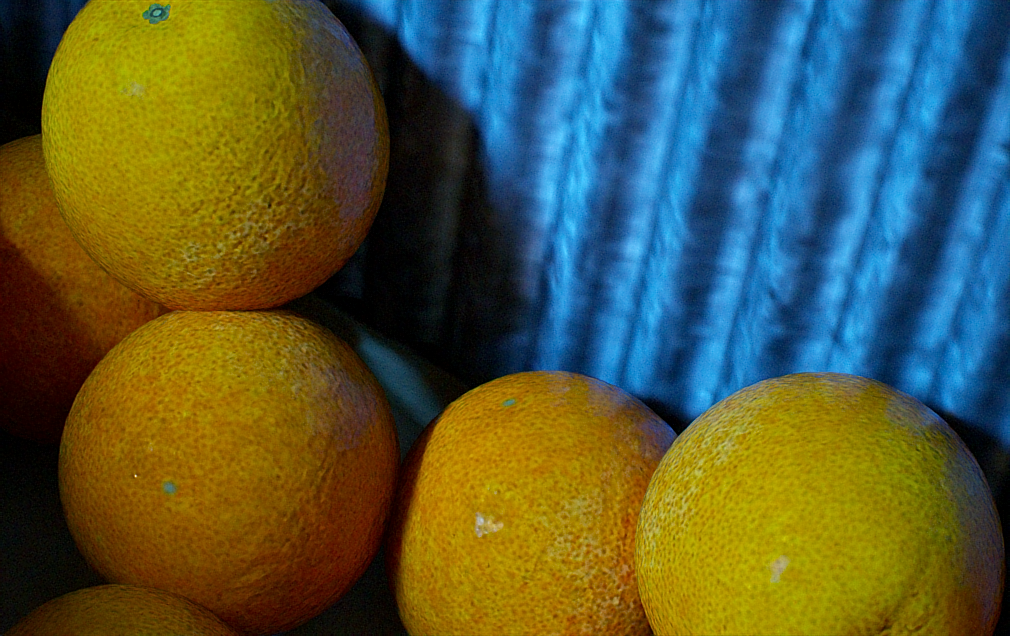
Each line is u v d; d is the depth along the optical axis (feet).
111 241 1.962
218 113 1.903
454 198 2.132
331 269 2.008
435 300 2.217
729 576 1.819
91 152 1.930
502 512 1.969
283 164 1.924
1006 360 1.893
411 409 2.290
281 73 1.920
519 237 2.106
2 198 2.099
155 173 1.915
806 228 1.920
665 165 1.985
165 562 1.946
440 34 2.013
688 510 1.855
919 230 1.862
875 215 1.897
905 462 1.830
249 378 1.950
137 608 1.905
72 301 2.077
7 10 2.280
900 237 1.875
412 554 2.008
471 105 2.061
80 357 2.088
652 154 1.985
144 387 1.956
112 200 1.937
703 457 1.868
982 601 1.834
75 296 2.077
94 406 1.978
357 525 1.983
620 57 1.921
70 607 1.913
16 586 2.156
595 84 1.962
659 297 2.048
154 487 1.935
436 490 1.999
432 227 2.157
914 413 1.876
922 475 1.829
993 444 1.958
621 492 1.979
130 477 1.941
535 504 1.966
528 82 1.991
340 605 2.178
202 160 1.908
